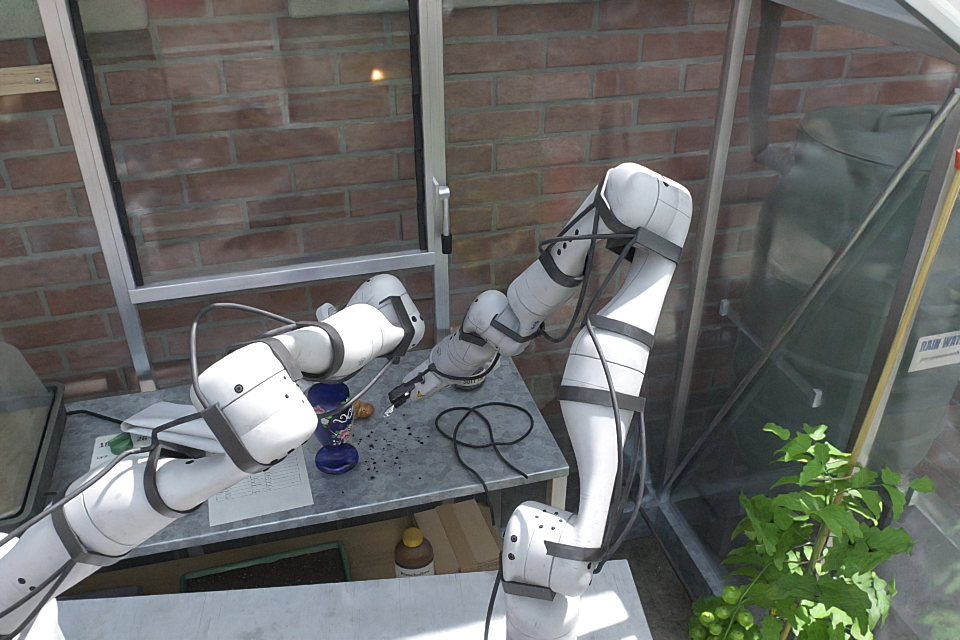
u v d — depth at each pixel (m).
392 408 1.516
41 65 1.258
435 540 1.827
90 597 1.648
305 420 0.751
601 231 0.955
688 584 2.097
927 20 0.967
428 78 1.424
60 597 1.647
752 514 1.128
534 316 1.119
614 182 0.944
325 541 1.876
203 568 1.805
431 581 1.248
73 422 1.497
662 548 2.049
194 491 0.759
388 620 1.186
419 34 1.384
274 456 0.741
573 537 0.892
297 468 1.391
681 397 2.031
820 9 1.298
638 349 0.923
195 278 1.519
